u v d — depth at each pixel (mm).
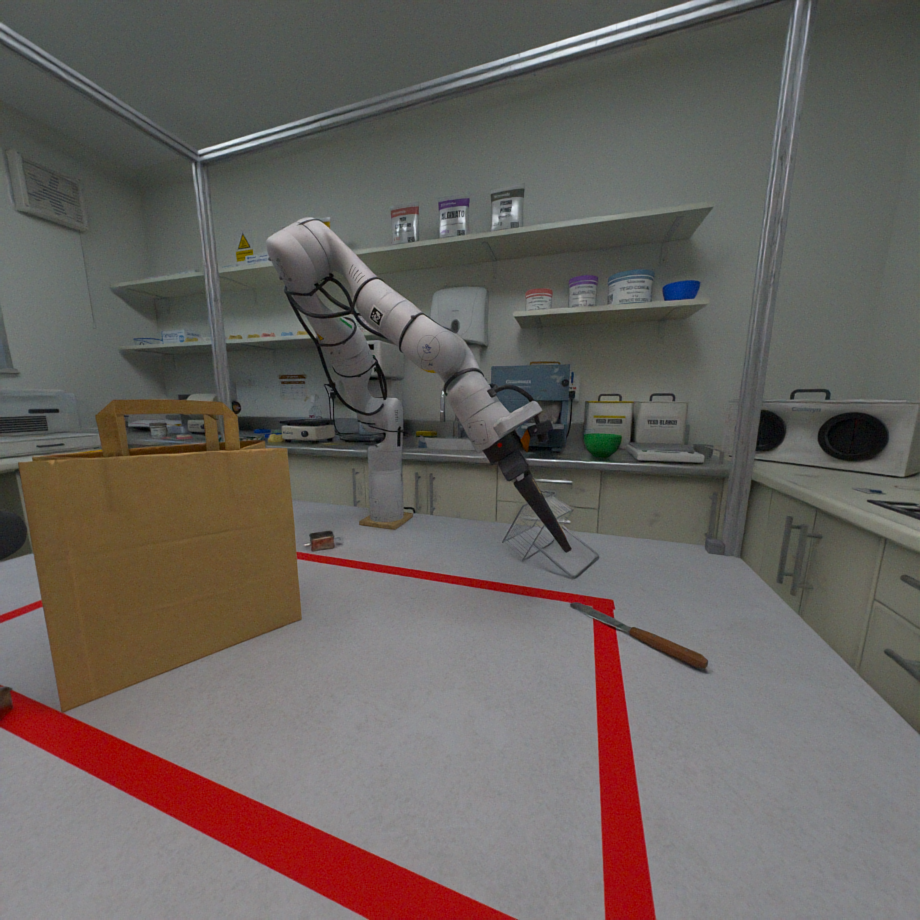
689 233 1458
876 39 1261
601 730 378
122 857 274
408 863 271
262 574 523
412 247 1593
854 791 320
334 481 1539
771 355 1487
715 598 628
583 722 388
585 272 1642
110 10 1308
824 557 794
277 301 2149
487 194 1713
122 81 1601
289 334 1918
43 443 1652
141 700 417
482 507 1358
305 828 293
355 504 1483
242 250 2163
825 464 1049
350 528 965
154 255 2374
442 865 270
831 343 1424
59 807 308
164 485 439
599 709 404
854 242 1359
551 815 302
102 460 407
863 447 986
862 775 334
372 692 428
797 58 644
